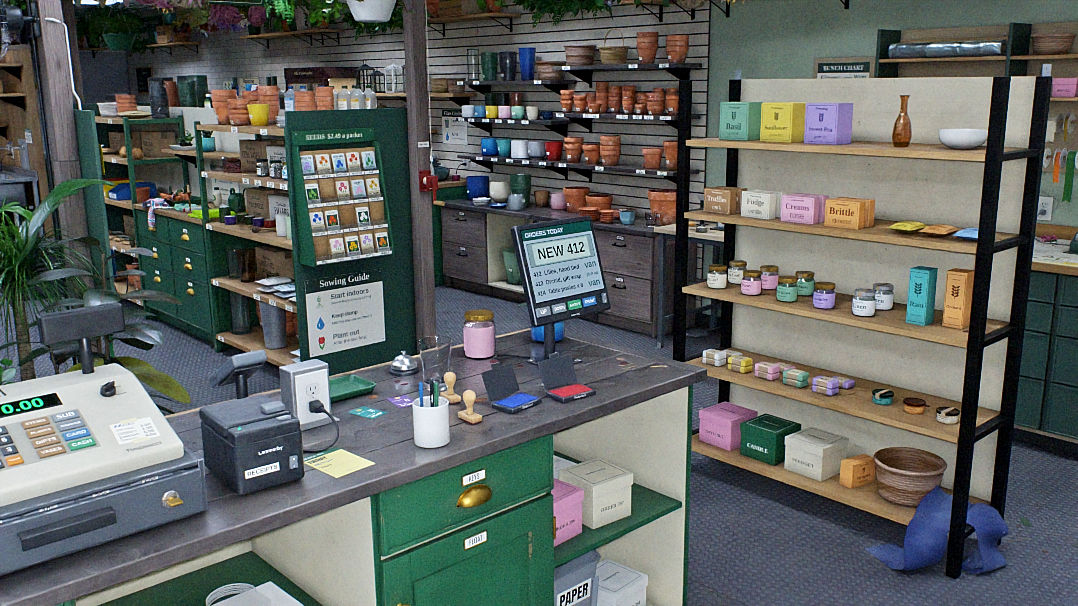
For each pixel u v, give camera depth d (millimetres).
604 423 2992
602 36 6948
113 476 1709
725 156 6334
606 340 6399
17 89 8972
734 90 4063
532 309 2561
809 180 3900
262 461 1881
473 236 7706
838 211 3491
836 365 3947
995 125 2962
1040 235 4929
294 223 5106
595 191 7259
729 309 4283
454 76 8310
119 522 1681
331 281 5314
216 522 1769
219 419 1909
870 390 3713
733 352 4146
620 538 3024
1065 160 4677
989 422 3357
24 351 3819
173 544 1686
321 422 2261
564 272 2650
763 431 3907
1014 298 3336
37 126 8853
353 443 2150
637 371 2660
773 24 5903
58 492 1644
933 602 3166
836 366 3948
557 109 7421
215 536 1728
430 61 8531
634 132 6869
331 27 9667
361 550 2074
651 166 6543
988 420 3383
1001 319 3413
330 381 2536
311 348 5297
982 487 3567
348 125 5232
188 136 6788
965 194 3436
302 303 5218
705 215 3865
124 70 14018
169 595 2313
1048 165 4842
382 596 2061
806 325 4024
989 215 3021
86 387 1867
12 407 1767
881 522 3739
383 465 2025
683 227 3963
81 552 1661
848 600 3183
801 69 5810
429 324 5723
